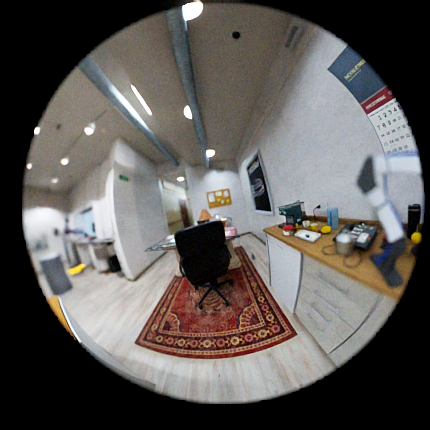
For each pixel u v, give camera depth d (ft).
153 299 2.719
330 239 1.207
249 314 1.997
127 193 5.193
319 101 1.073
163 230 9.131
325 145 1.537
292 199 3.406
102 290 2.047
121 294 2.419
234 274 4.341
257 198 6.906
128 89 1.724
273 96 2.327
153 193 8.587
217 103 3.420
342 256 0.717
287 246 1.946
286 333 0.985
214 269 2.513
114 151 3.986
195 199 10.027
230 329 1.563
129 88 1.708
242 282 3.648
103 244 3.763
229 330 1.532
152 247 4.109
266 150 4.370
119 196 4.444
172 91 2.258
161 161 9.728
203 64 1.459
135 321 1.334
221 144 7.201
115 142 4.003
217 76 2.037
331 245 1.042
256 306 2.248
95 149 3.554
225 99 3.239
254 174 6.522
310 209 2.564
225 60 1.383
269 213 5.416
